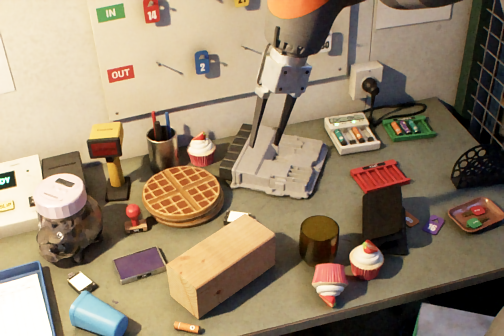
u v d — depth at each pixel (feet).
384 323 6.436
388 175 4.965
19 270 4.680
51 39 4.647
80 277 4.584
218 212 4.902
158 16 4.583
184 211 4.788
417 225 4.607
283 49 3.326
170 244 4.761
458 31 5.216
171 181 5.047
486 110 5.339
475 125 5.995
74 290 4.572
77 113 5.127
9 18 4.466
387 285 4.275
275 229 4.741
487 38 5.015
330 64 5.195
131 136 5.379
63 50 4.728
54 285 4.625
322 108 5.543
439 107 5.537
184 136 5.482
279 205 4.905
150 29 4.702
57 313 4.450
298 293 4.321
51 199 4.398
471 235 4.482
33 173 5.102
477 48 5.176
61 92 4.969
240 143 5.232
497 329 3.251
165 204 4.865
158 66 4.930
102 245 4.836
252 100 5.357
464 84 5.462
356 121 5.349
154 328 4.269
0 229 4.961
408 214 4.677
